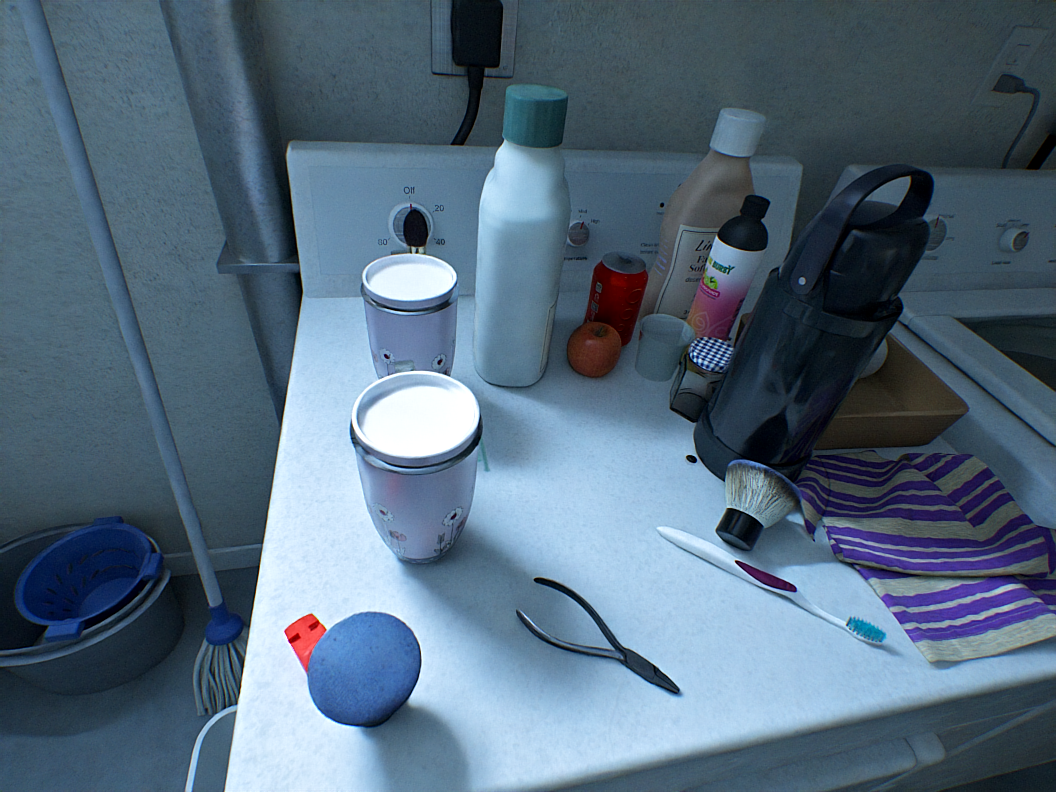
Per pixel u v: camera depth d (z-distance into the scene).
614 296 0.638
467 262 0.746
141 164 0.756
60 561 1.108
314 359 0.629
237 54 0.615
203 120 0.653
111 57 0.671
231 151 0.673
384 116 0.775
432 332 0.496
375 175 0.684
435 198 0.709
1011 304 0.841
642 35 0.771
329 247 0.702
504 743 0.358
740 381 0.486
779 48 0.819
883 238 0.371
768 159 0.805
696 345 0.581
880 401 0.659
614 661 0.404
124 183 0.767
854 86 0.881
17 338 0.888
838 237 0.375
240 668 1.087
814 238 0.390
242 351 0.987
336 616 0.410
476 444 0.367
